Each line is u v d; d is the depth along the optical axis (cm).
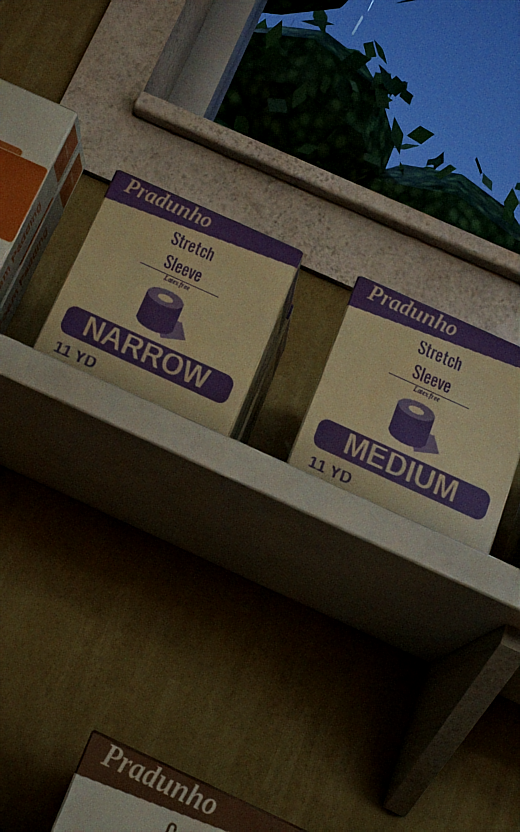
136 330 67.5
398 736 85.1
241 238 69.7
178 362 67.1
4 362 63.4
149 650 85.8
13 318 92.8
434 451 66.6
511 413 67.6
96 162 96.7
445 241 95.2
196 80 109.7
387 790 83.6
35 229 71.9
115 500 81.8
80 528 88.2
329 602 81.9
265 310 68.5
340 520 62.0
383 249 96.1
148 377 66.7
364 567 67.5
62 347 66.9
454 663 76.0
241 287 68.8
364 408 67.0
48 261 94.5
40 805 82.1
